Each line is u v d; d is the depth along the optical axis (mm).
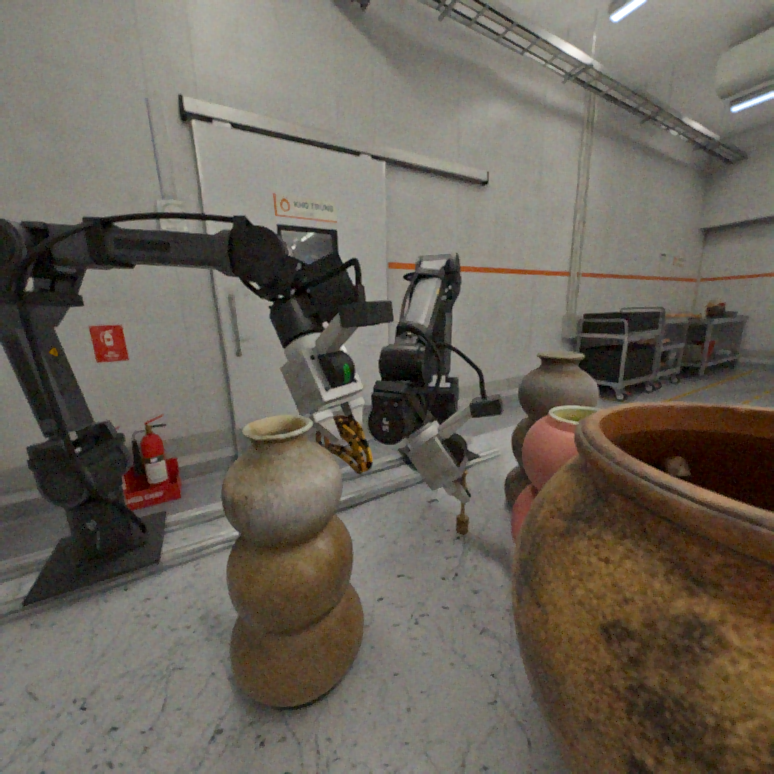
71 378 437
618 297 4671
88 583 422
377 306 331
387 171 2634
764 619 122
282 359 2417
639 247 4719
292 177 2239
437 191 2896
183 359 2159
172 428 2196
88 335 1903
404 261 2853
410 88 2610
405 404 454
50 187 1726
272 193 2195
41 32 1620
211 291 2171
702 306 5863
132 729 290
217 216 366
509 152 3225
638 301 4970
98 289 1890
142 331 2025
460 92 2839
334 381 380
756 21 3009
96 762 269
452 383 712
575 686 162
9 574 464
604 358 3955
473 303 3331
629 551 161
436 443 489
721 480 287
